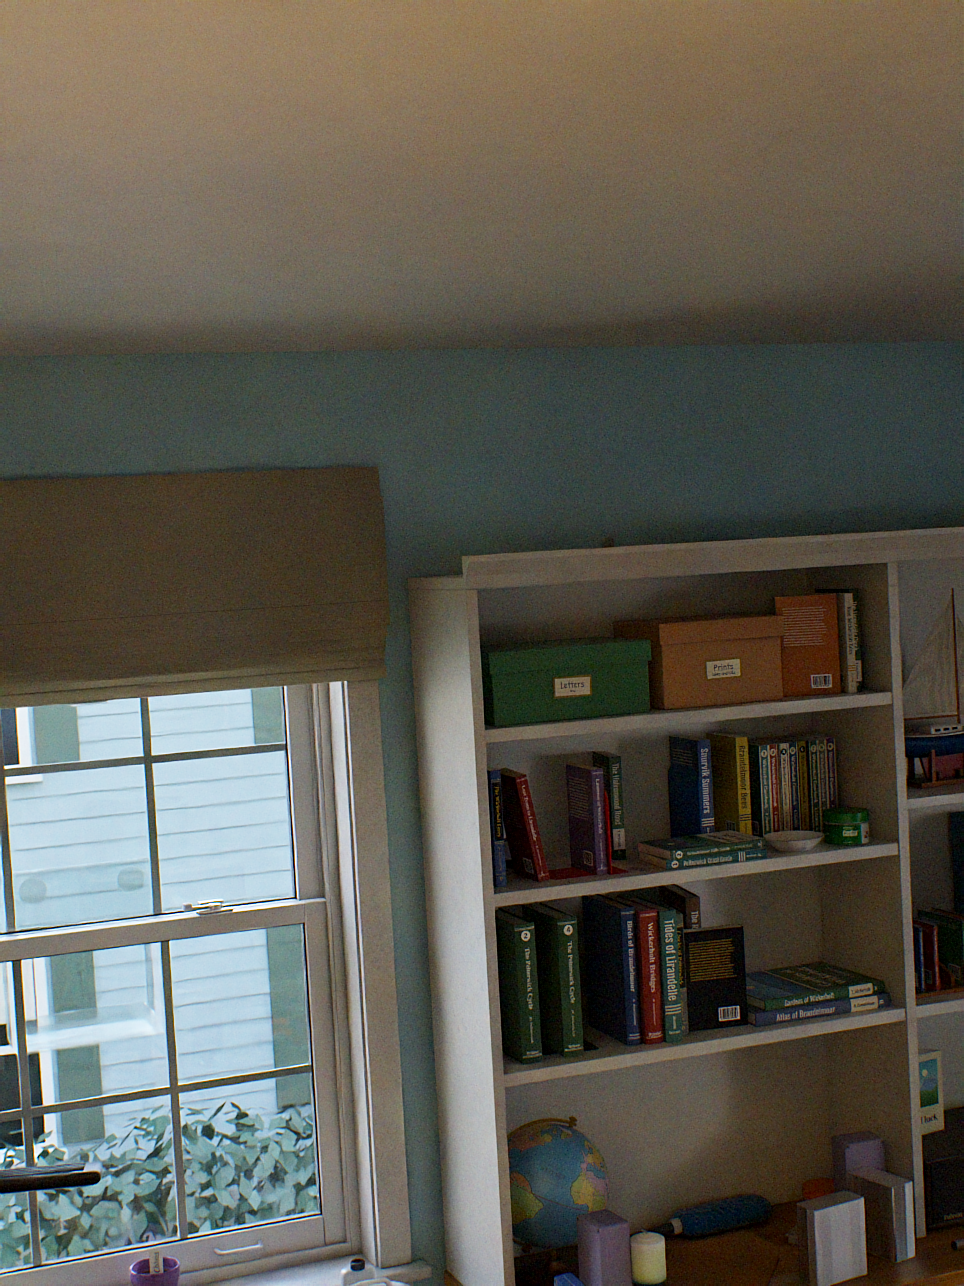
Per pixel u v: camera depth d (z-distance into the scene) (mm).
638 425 3530
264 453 3272
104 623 3127
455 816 3209
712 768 3546
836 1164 3488
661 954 3276
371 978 3355
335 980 3435
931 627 3747
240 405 3254
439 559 3395
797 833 3440
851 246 2388
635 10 1251
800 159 1796
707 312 3036
